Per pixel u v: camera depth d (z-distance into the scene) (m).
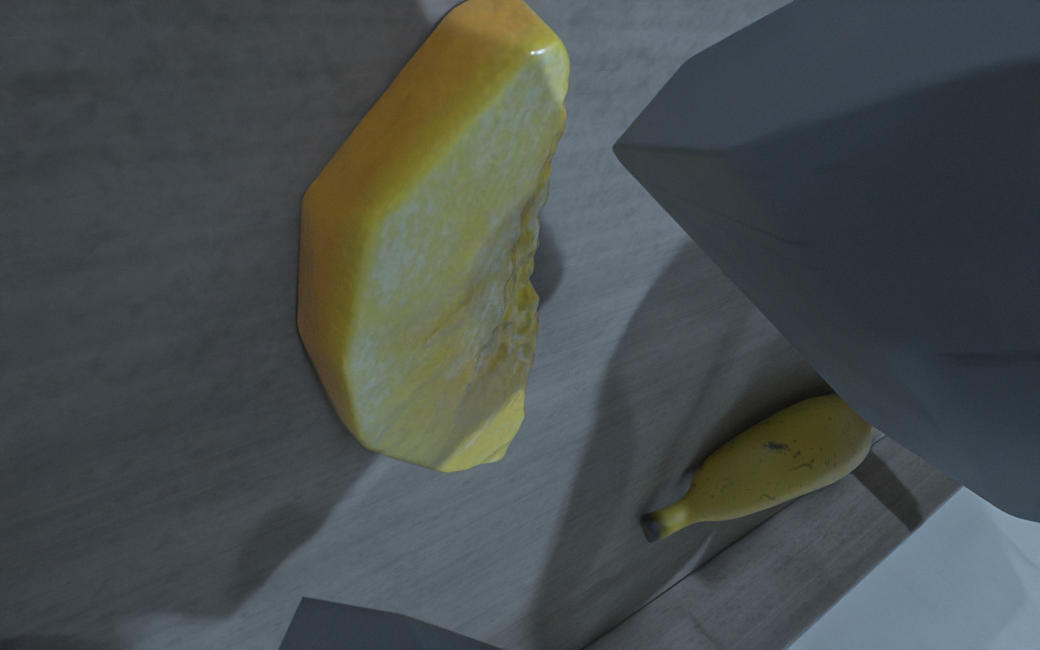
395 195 0.100
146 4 0.078
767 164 0.057
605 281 0.180
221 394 0.122
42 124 0.079
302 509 0.158
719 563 0.499
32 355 0.095
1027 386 0.074
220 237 0.103
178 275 0.102
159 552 0.137
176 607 0.151
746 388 0.308
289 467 0.146
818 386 0.384
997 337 0.068
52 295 0.092
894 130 0.050
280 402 0.133
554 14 0.116
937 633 0.559
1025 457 0.089
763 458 0.328
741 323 0.256
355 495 0.169
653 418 0.261
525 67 0.099
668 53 0.140
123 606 0.140
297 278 0.117
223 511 0.141
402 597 0.221
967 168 0.051
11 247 0.085
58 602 0.127
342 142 0.106
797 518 0.551
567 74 0.106
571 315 0.180
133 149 0.087
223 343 0.115
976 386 0.078
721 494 0.324
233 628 0.171
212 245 0.103
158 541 0.134
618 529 0.320
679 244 0.192
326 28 0.093
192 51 0.084
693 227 0.086
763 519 0.533
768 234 0.068
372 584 0.203
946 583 0.595
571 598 0.343
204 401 0.120
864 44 0.053
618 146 0.077
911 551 0.603
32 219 0.084
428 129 0.100
